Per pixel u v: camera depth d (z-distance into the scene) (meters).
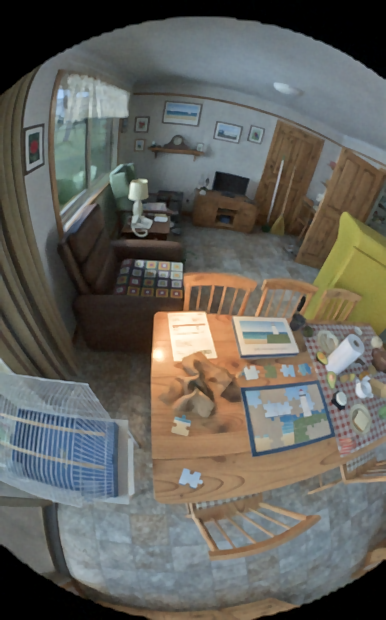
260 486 0.702
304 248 3.109
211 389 0.952
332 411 0.960
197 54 0.780
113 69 0.965
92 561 0.665
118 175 1.921
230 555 0.405
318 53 0.283
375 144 1.718
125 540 0.877
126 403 1.555
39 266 0.910
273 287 1.351
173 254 1.935
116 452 0.714
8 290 0.676
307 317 2.083
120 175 1.923
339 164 2.027
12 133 0.362
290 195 3.495
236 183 3.091
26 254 0.770
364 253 1.394
